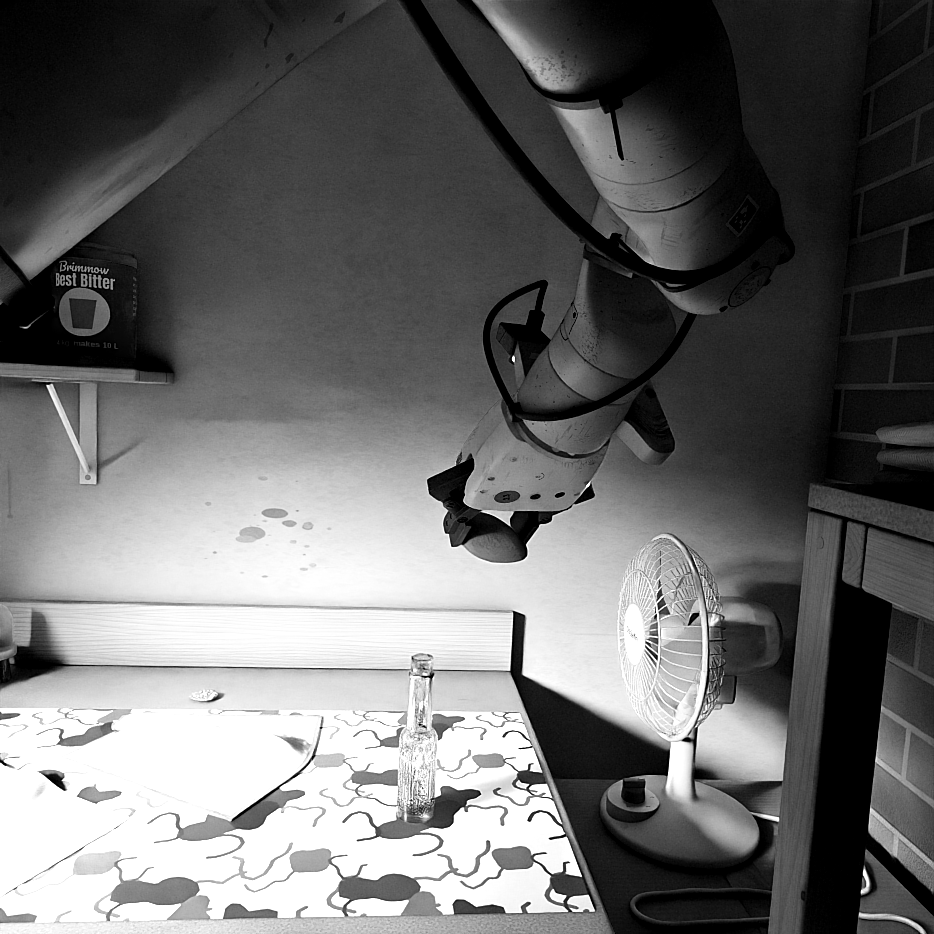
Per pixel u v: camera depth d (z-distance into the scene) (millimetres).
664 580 1212
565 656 1209
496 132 225
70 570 1120
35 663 1110
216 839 710
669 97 271
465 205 1122
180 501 1125
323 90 1086
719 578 1221
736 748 1254
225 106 111
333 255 1111
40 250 100
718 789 1131
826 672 512
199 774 820
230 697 1033
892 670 1040
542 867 693
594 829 1009
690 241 361
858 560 483
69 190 95
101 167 97
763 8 1134
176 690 1047
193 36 95
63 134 88
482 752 909
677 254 368
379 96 1094
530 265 1140
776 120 1154
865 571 476
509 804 796
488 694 1089
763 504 1215
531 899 648
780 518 1220
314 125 1089
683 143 291
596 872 918
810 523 537
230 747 884
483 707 1043
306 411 1130
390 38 1087
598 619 1208
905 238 1050
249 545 1142
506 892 655
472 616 1167
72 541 1116
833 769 518
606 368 471
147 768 827
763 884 909
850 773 519
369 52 1087
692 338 1176
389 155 1104
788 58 1146
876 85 1130
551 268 1143
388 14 1084
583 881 676
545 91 276
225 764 844
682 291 395
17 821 718
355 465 1145
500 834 741
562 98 272
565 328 485
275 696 1044
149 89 95
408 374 1139
